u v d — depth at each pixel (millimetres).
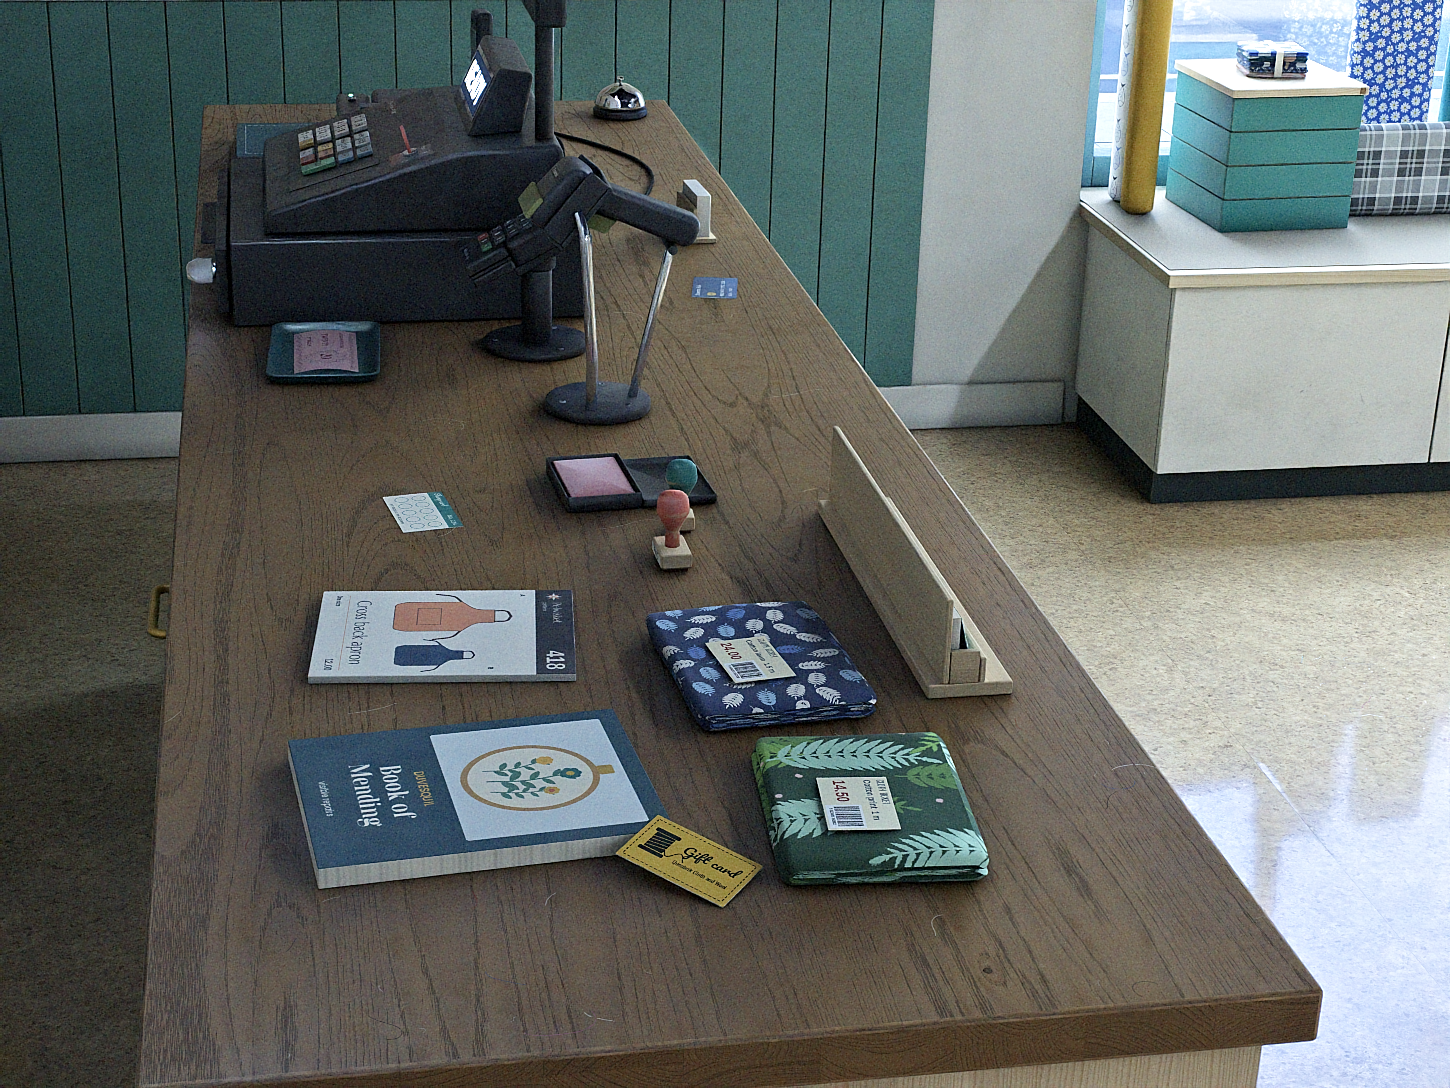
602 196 2374
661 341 2715
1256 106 4861
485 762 1735
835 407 2523
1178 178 5131
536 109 2742
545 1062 1432
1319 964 3309
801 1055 1464
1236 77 4942
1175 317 4711
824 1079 1474
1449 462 4995
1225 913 1601
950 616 1862
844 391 2572
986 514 4824
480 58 2892
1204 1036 1515
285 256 2693
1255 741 3929
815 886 1619
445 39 4768
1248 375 4789
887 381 5226
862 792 1691
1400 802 3749
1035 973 1527
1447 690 4128
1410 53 5126
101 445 4952
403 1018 1461
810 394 2560
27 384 4880
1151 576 4554
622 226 3167
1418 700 4088
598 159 3507
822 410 2513
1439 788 3796
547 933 1554
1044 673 1937
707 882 1608
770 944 1550
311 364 2579
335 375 2538
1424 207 5117
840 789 1694
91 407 4923
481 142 2749
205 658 1919
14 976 3191
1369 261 4784
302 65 4737
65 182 4739
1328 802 3742
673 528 2105
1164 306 4745
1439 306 4808
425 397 2516
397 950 1531
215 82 4718
